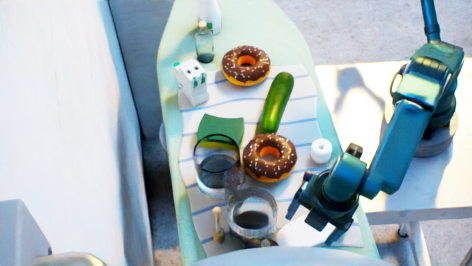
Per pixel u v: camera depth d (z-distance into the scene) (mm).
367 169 820
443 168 1217
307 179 1135
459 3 2695
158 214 2114
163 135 1990
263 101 1267
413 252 1884
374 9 2686
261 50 1299
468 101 1314
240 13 1423
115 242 1146
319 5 2709
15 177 571
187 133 1223
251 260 333
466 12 2661
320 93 1277
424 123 839
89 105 1096
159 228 2082
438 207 1166
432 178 1204
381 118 1293
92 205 962
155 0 1764
